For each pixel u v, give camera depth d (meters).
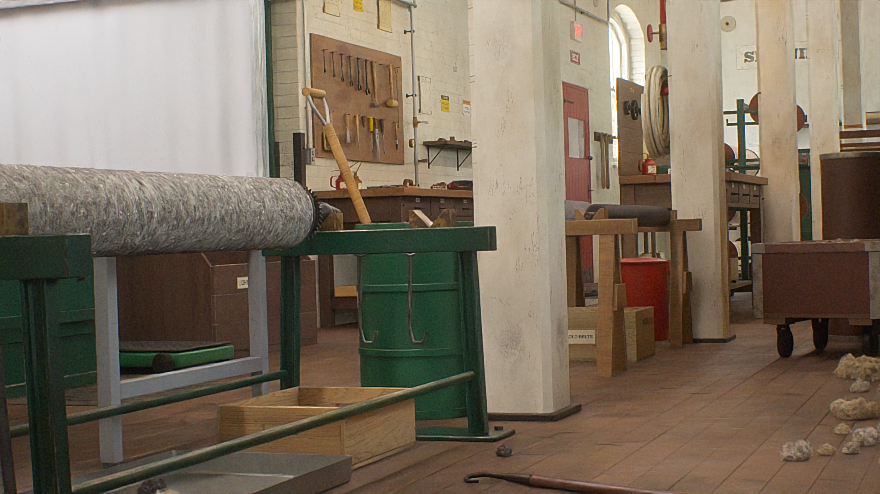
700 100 7.236
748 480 3.295
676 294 7.031
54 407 2.268
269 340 7.425
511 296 4.494
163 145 4.642
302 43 9.260
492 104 4.505
